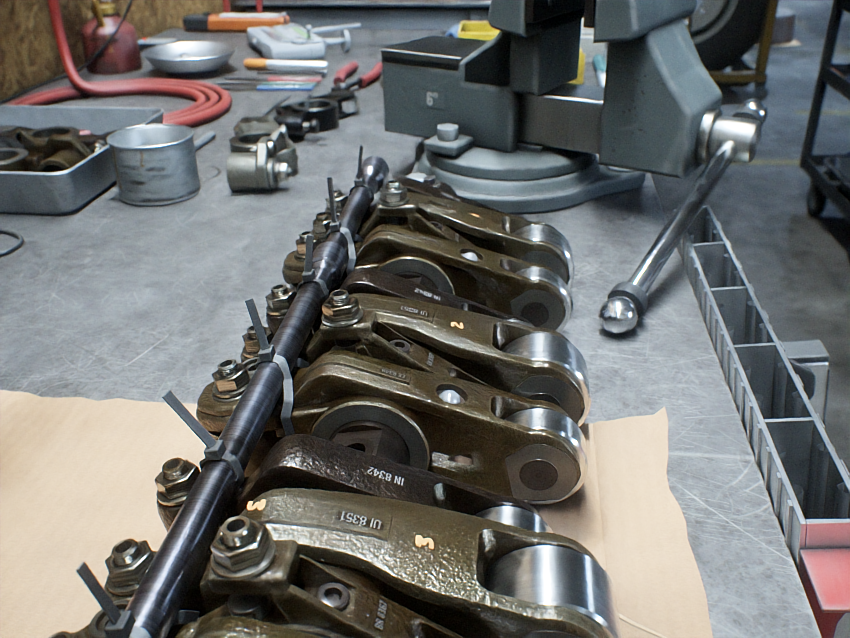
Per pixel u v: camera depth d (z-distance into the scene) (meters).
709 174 0.679
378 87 1.266
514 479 0.408
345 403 0.393
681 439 0.475
